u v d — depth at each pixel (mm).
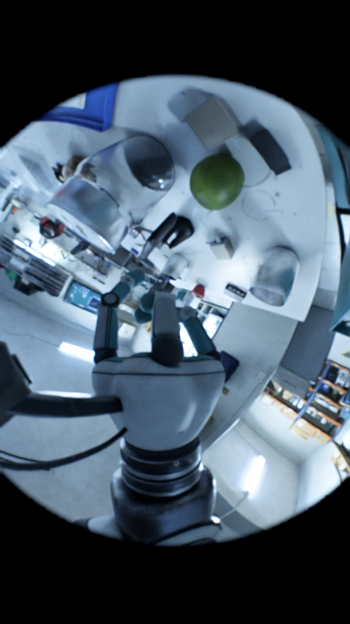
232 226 190
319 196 55
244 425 2417
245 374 1191
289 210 99
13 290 1521
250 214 145
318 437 922
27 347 1202
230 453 1359
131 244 589
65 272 1984
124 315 3380
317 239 100
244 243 212
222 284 466
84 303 2616
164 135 72
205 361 66
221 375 63
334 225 309
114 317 88
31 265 1493
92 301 2723
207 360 66
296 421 1515
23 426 400
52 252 1880
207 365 63
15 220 1060
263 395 2416
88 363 2003
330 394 1302
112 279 2892
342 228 190
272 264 161
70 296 2363
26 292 1524
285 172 60
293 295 242
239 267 299
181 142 79
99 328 78
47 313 2172
